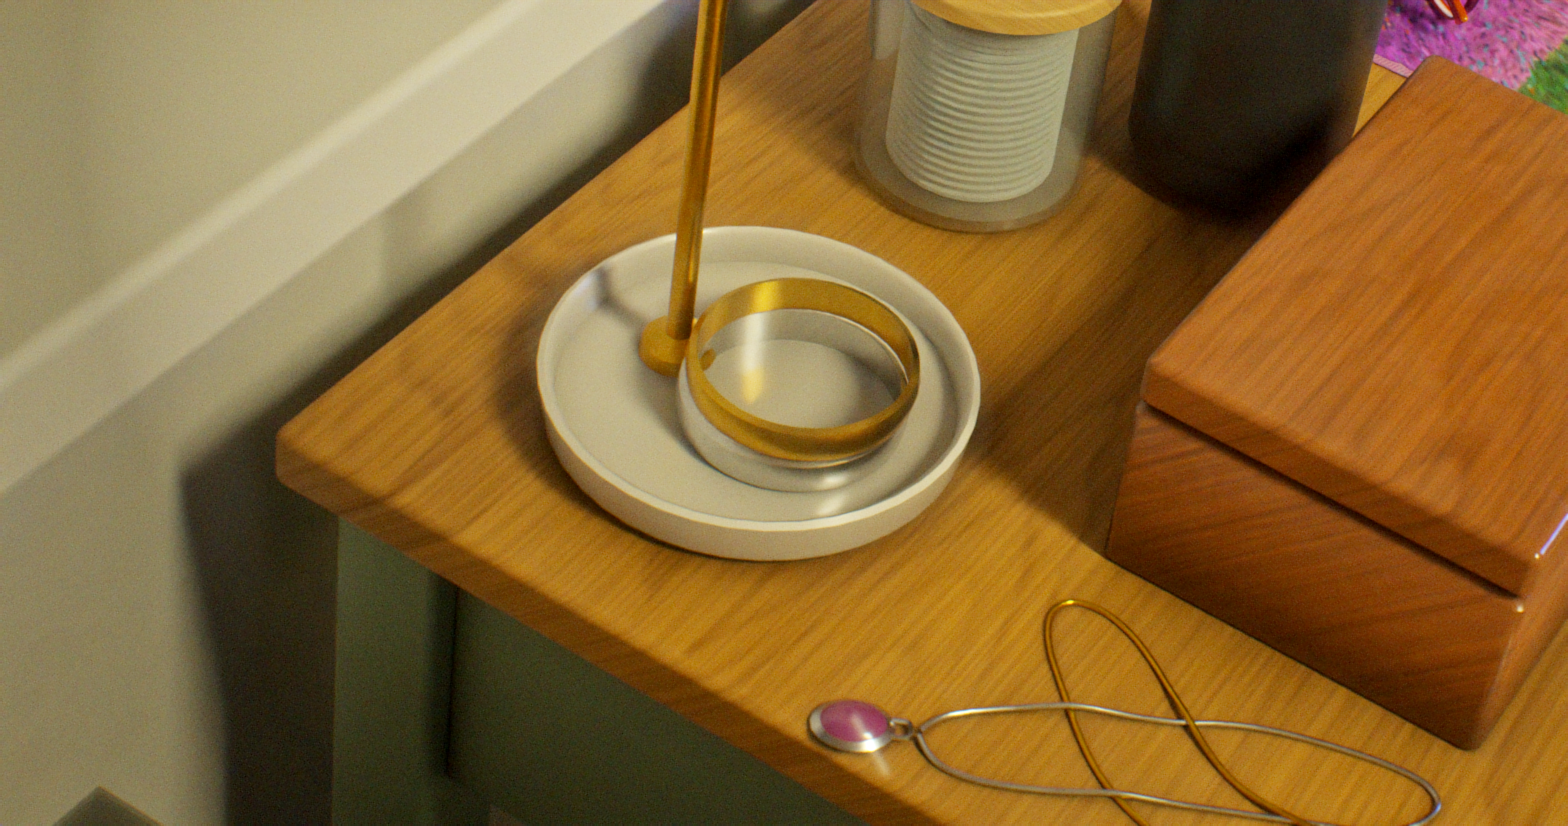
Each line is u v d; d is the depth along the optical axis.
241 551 1.057
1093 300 1.061
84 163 0.472
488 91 0.520
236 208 0.472
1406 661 0.928
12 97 0.481
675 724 0.972
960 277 1.059
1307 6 1.041
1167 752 0.917
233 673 1.087
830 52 1.140
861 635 0.932
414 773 1.038
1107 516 0.985
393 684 1.019
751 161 1.087
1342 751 0.926
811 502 0.959
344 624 1.017
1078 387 1.027
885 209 1.079
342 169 0.491
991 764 0.903
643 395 0.982
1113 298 1.063
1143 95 1.096
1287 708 0.937
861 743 0.898
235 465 1.030
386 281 1.064
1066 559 0.968
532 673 0.997
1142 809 0.899
